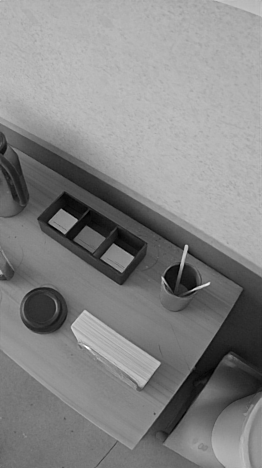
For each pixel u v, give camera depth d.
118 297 0.706
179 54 0.396
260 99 0.376
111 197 0.790
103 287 0.715
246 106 0.397
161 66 0.429
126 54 0.446
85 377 0.628
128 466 1.318
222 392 1.024
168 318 0.686
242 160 0.471
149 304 0.699
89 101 0.577
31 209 0.803
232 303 0.701
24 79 0.636
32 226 0.781
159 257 0.749
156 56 0.420
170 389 0.618
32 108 0.703
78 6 0.417
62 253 0.750
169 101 0.471
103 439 1.378
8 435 1.365
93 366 0.638
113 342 0.536
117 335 0.541
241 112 0.409
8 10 0.494
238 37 0.328
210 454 0.927
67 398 0.607
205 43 0.361
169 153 0.559
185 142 0.517
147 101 0.497
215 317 0.687
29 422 1.402
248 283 0.699
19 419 1.406
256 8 0.282
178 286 0.712
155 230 0.779
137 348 0.532
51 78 0.586
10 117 0.793
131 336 0.668
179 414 1.280
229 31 0.328
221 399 1.013
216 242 0.665
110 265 0.734
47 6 0.445
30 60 0.577
